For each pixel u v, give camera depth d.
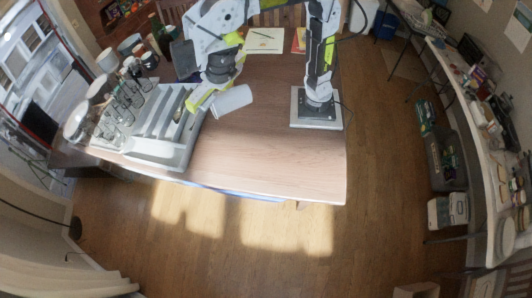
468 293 0.432
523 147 0.455
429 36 1.070
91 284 0.597
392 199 1.230
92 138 0.712
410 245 1.046
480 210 0.887
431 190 1.215
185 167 0.624
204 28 0.224
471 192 1.063
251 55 0.896
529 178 0.292
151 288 0.993
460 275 0.596
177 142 0.677
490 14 0.527
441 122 1.512
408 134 1.472
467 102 0.731
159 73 0.902
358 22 2.081
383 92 1.708
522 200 0.301
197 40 0.234
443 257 0.931
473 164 1.098
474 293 0.383
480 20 0.708
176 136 0.665
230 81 0.386
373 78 1.803
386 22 1.928
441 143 1.398
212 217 1.264
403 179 1.291
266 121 0.704
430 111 1.346
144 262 1.091
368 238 1.123
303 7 1.025
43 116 1.483
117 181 1.415
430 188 1.224
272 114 0.717
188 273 1.072
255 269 1.088
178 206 1.306
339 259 1.080
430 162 1.279
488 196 0.487
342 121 0.687
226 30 0.248
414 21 1.102
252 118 0.714
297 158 0.630
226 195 1.335
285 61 0.858
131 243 1.157
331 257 1.092
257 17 2.212
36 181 1.140
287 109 0.724
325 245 1.135
